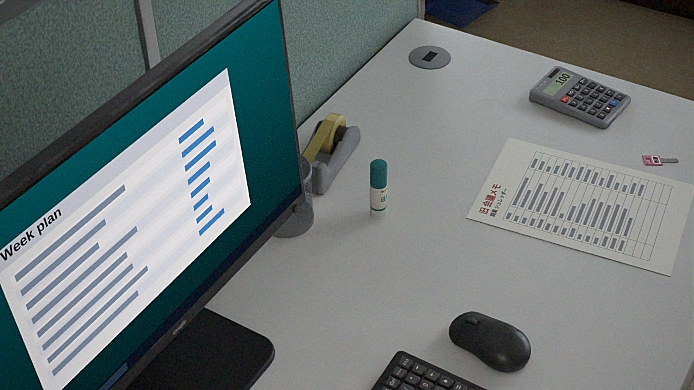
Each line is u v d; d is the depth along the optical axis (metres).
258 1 1.085
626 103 1.633
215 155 1.094
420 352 1.252
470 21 3.210
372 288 1.338
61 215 0.909
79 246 0.943
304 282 1.348
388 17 1.788
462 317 1.264
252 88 1.119
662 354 1.244
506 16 3.243
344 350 1.256
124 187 0.975
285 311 1.308
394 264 1.372
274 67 1.146
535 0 3.318
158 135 0.998
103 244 0.973
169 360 1.232
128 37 1.178
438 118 1.626
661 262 1.365
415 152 1.559
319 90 1.652
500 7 3.287
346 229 1.427
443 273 1.357
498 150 1.560
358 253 1.389
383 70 1.735
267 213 1.228
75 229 0.931
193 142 1.052
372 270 1.363
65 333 0.962
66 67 1.103
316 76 1.625
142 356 1.086
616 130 1.596
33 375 0.939
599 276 1.349
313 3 1.534
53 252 0.914
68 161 0.896
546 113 1.633
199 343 1.253
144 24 1.189
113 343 1.033
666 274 1.348
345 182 1.506
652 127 1.600
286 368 1.235
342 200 1.475
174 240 1.074
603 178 1.503
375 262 1.375
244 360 1.231
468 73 1.725
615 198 1.468
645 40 3.121
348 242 1.406
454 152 1.558
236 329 1.270
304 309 1.310
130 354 1.064
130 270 1.022
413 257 1.382
